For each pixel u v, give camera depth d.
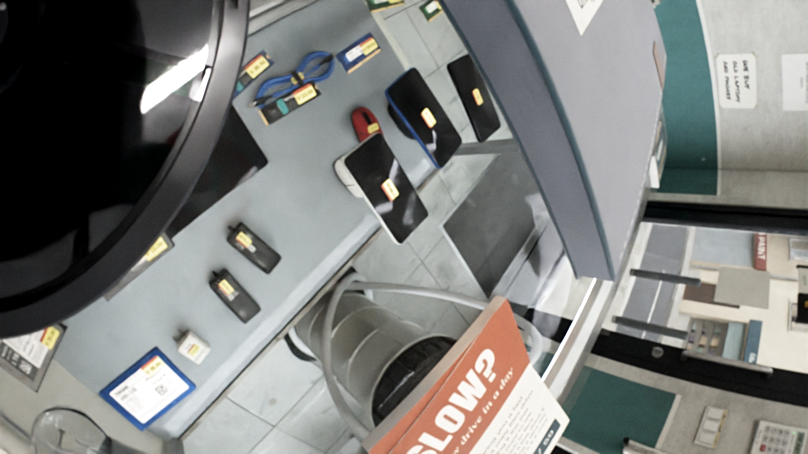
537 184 0.180
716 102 1.222
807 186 0.926
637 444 0.744
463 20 0.131
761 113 1.053
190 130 0.061
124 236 0.053
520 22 0.115
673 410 0.789
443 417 0.136
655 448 0.728
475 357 0.146
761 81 0.971
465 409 0.145
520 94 0.143
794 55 0.766
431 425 0.131
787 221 0.939
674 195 1.509
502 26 0.122
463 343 0.146
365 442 0.116
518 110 0.151
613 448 0.818
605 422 0.913
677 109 1.419
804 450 0.351
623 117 0.193
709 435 0.629
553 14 0.130
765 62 0.906
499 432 0.169
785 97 0.904
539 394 0.195
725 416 0.640
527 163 0.173
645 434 0.789
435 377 0.135
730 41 0.991
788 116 0.936
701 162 1.482
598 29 0.167
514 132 0.163
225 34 0.063
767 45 0.855
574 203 0.172
